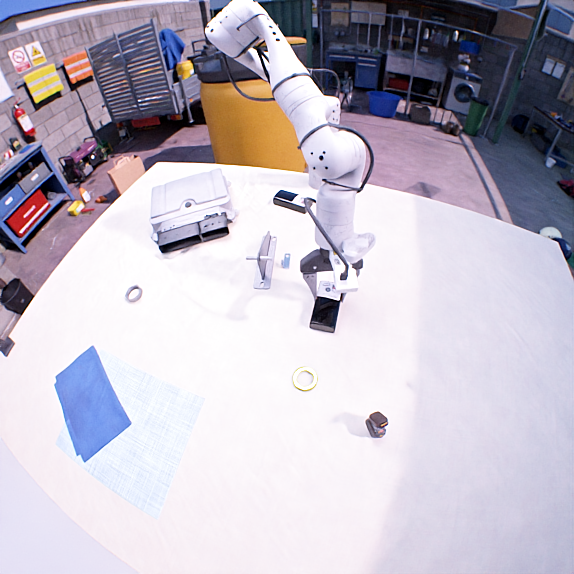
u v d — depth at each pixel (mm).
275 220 818
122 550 300
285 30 4261
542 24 1562
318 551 320
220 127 1896
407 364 529
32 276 1880
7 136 1814
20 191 1882
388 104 3259
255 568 302
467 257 699
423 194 2221
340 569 295
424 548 298
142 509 359
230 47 340
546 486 309
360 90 4535
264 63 387
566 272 642
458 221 796
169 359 561
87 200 2509
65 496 349
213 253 748
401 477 392
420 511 345
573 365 456
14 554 152
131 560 290
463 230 769
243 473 417
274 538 339
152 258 752
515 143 3293
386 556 301
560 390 428
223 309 636
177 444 447
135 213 903
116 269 736
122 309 647
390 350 552
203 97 1764
